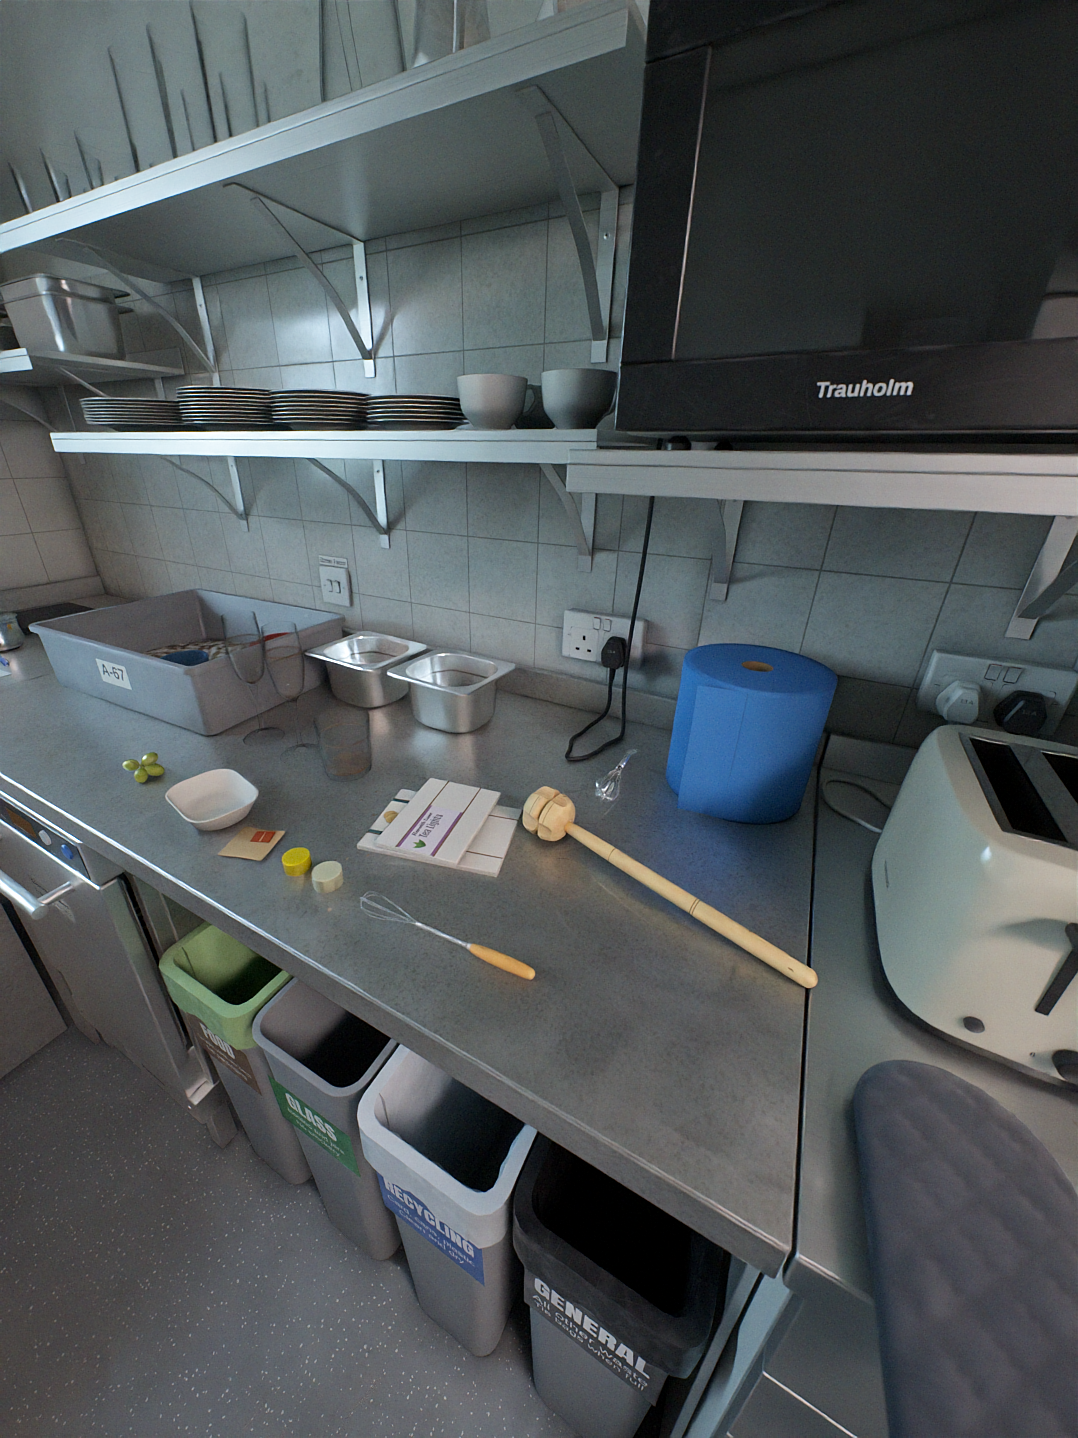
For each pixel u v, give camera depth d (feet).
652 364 1.373
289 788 2.523
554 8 1.600
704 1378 1.930
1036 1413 0.843
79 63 3.436
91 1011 3.871
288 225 2.753
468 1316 2.585
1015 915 1.260
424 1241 2.440
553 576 3.143
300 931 1.776
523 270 2.616
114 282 3.999
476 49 1.566
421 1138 2.677
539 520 3.056
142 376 4.032
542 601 3.239
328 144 1.879
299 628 3.898
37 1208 3.382
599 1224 3.324
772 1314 1.369
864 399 1.197
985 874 1.287
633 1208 3.397
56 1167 3.576
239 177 2.272
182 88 3.150
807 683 2.168
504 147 2.020
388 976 1.628
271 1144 3.296
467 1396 2.731
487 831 2.221
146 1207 3.394
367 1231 2.984
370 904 1.885
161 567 5.092
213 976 3.147
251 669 3.096
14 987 4.021
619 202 2.331
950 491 1.125
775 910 1.884
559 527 3.013
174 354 3.954
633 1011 1.536
